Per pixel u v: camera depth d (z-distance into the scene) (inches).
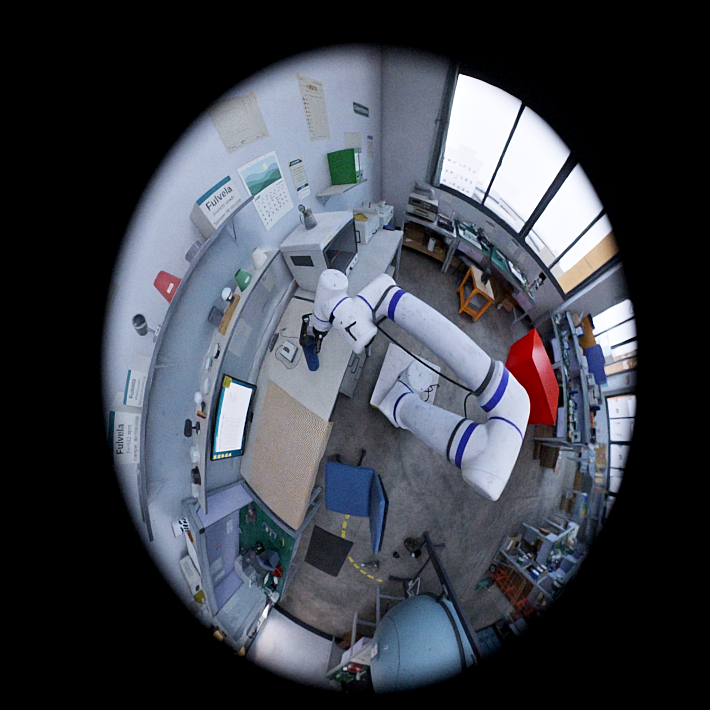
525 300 44.92
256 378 35.95
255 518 23.05
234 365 25.51
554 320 35.68
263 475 28.52
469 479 8.23
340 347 36.50
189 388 11.42
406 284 75.94
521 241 33.04
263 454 30.22
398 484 52.93
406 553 40.63
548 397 28.80
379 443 58.01
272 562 15.56
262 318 32.36
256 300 27.67
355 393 63.31
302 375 35.29
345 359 35.73
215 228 6.19
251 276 19.26
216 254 10.82
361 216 41.89
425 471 53.51
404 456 56.04
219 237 9.68
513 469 44.60
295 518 25.42
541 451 39.94
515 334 66.87
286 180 15.22
